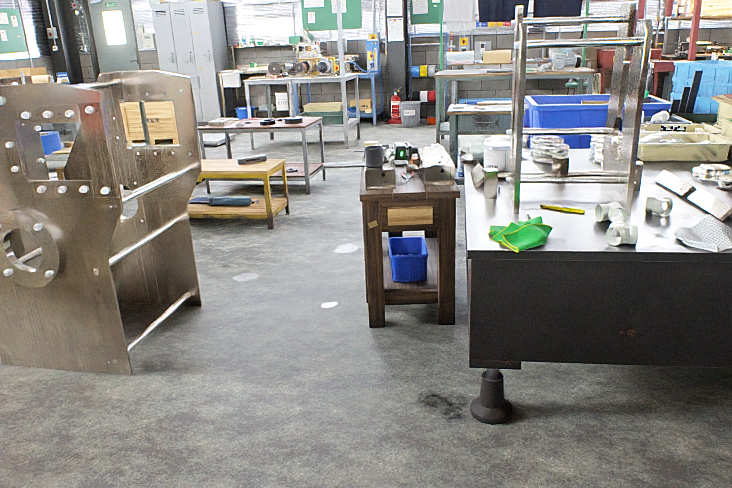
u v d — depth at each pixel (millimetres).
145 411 2065
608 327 1750
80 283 2182
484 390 1928
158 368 2340
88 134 1948
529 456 1763
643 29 1758
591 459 1735
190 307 2873
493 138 6984
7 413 2079
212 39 8670
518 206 2016
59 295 2221
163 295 2896
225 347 2482
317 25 8787
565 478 1667
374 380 2197
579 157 2863
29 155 2770
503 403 1955
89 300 2202
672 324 1716
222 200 4120
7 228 2128
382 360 2330
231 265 3390
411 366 2278
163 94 2531
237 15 8993
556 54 6277
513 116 2161
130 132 7695
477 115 4241
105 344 2262
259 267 3341
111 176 1987
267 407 2062
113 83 2556
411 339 2480
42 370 2357
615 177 2101
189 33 8665
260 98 9380
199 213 4071
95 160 1977
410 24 8534
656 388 2059
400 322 2630
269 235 3880
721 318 1687
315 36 8868
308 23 8803
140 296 2924
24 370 2361
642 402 1986
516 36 2032
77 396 2170
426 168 2418
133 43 9604
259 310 2809
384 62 8797
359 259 3393
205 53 8723
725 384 2057
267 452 1834
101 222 2071
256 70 8530
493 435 1864
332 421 1971
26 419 2041
